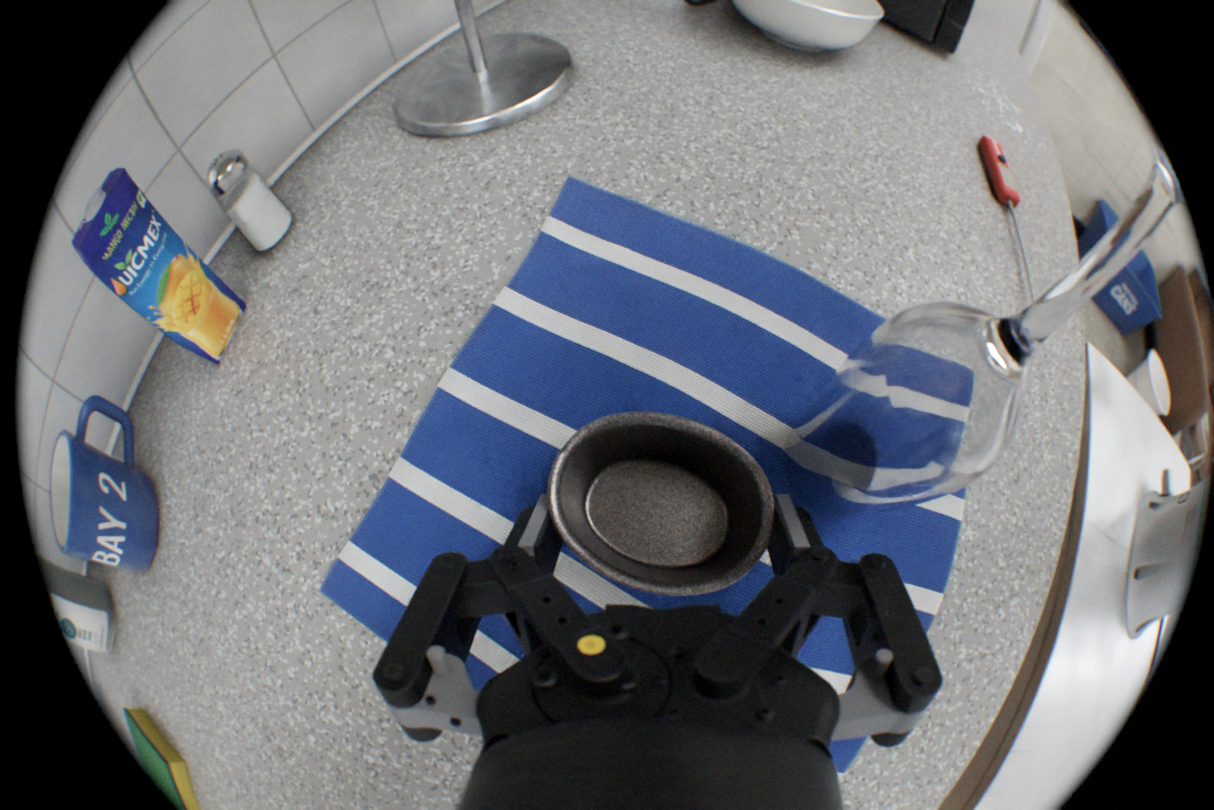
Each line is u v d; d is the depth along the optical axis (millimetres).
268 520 208
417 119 286
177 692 163
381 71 322
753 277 246
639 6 360
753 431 218
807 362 229
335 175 288
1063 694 182
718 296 242
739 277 246
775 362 229
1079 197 1238
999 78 365
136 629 174
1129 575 200
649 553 201
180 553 198
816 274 247
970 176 282
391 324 243
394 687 91
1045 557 188
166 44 104
